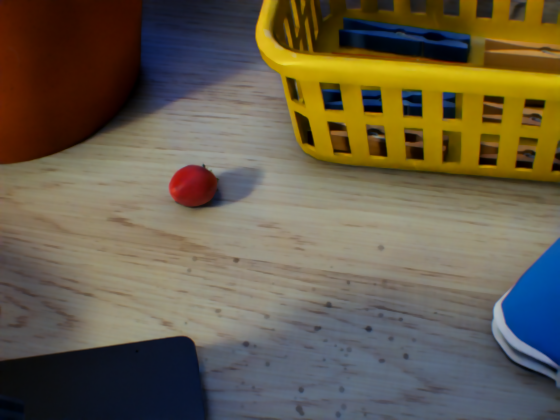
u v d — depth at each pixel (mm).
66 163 806
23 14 717
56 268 755
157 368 679
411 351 708
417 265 744
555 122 730
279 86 838
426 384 695
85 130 811
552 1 878
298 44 795
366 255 750
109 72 795
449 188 779
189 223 771
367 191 780
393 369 702
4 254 763
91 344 721
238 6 888
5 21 717
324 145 775
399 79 713
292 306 731
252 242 760
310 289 737
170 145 811
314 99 746
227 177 792
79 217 778
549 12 871
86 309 736
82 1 736
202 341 719
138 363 682
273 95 833
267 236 762
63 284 748
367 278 740
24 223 777
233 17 881
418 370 700
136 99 837
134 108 832
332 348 712
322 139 771
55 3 723
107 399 669
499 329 695
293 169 794
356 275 742
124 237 767
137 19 808
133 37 808
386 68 712
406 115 747
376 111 805
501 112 798
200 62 856
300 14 799
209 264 752
